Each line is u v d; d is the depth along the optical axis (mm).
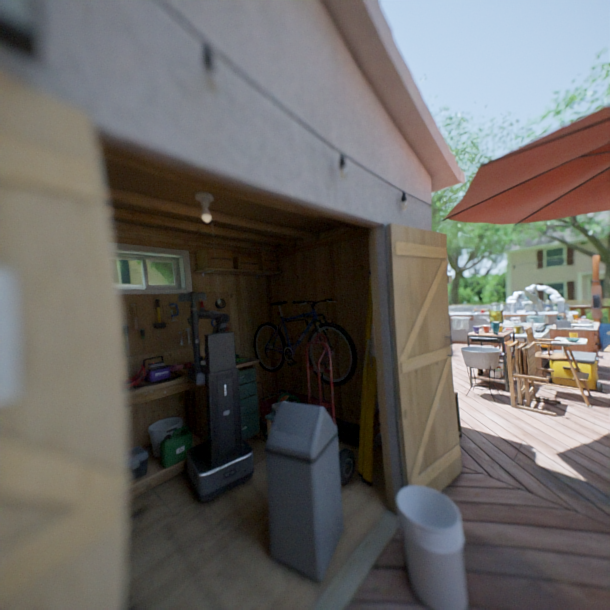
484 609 1569
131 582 1813
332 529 1806
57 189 720
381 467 2594
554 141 1979
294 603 1586
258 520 2100
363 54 1700
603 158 2561
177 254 3190
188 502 2360
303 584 1666
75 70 822
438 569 1508
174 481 2646
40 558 703
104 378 774
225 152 1105
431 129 2131
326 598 1596
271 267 3805
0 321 647
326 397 3450
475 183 2192
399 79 1802
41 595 715
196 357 2384
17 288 670
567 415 3621
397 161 2113
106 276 782
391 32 1694
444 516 1714
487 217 3223
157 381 2579
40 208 703
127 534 2148
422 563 1540
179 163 1026
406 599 1585
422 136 2161
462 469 2501
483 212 3096
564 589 1677
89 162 774
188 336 3200
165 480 2561
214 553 1897
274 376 4139
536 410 3678
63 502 721
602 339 6835
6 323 652
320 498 1685
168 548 1981
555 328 5155
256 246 3679
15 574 679
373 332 2284
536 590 1658
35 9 648
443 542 1496
